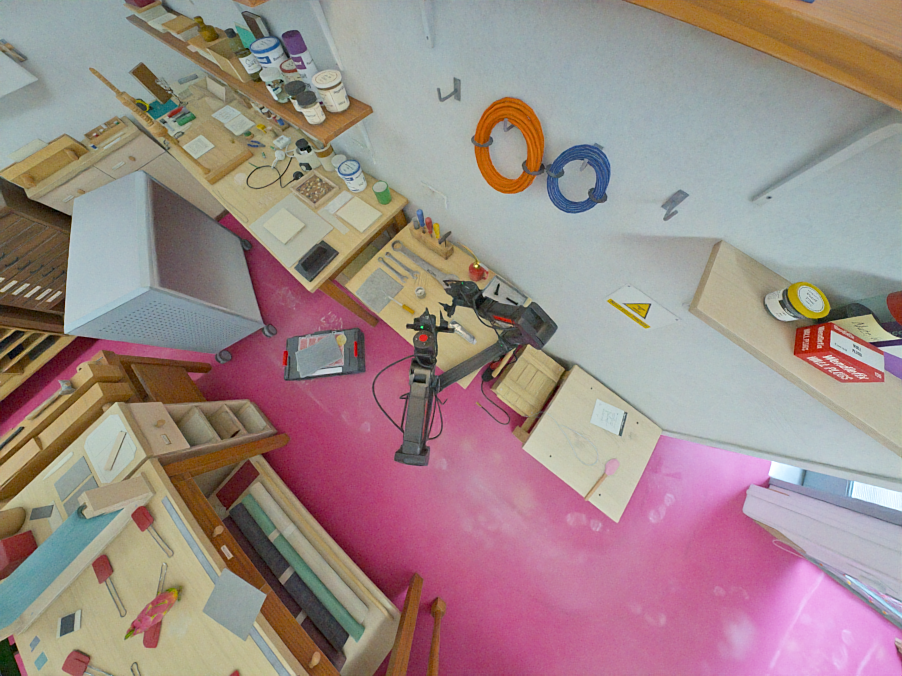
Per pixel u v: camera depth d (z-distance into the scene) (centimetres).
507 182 64.2
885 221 27.3
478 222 97.7
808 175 28.3
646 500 148.7
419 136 78.4
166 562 72.4
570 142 49.0
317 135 75.5
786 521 123.6
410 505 148.9
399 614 111.6
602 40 33.2
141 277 104.4
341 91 74.2
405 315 110.2
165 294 110.5
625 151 43.3
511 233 89.2
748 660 117.9
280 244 111.2
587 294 86.6
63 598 67.5
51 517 75.4
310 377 165.3
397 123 79.9
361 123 92.1
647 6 18.0
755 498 142.9
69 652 62.9
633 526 143.6
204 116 149.7
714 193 38.6
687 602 128.6
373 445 161.3
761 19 15.0
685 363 77.4
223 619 67.4
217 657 64.2
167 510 77.7
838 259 33.1
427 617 127.8
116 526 74.3
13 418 160.6
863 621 122.0
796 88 24.9
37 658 61.9
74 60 126.1
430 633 125.0
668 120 35.5
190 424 120.1
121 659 62.9
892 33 13.2
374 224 115.4
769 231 36.9
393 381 176.4
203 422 121.0
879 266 30.5
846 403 32.3
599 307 87.5
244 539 117.9
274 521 119.9
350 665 103.7
